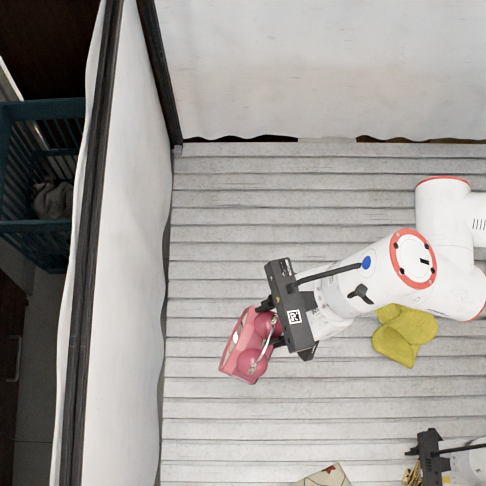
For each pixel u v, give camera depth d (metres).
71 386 0.741
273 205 1.628
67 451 0.716
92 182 0.832
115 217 1.050
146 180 1.358
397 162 1.664
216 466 1.419
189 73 1.449
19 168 2.222
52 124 2.337
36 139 2.355
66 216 2.132
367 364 1.492
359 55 1.382
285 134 1.688
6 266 2.093
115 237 1.061
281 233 1.603
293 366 1.493
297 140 2.408
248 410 1.461
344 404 1.462
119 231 1.085
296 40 1.343
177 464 1.423
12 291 2.086
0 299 1.982
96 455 0.902
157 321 1.483
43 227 1.888
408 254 0.863
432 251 0.891
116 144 1.084
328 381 1.481
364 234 1.599
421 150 1.675
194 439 1.441
